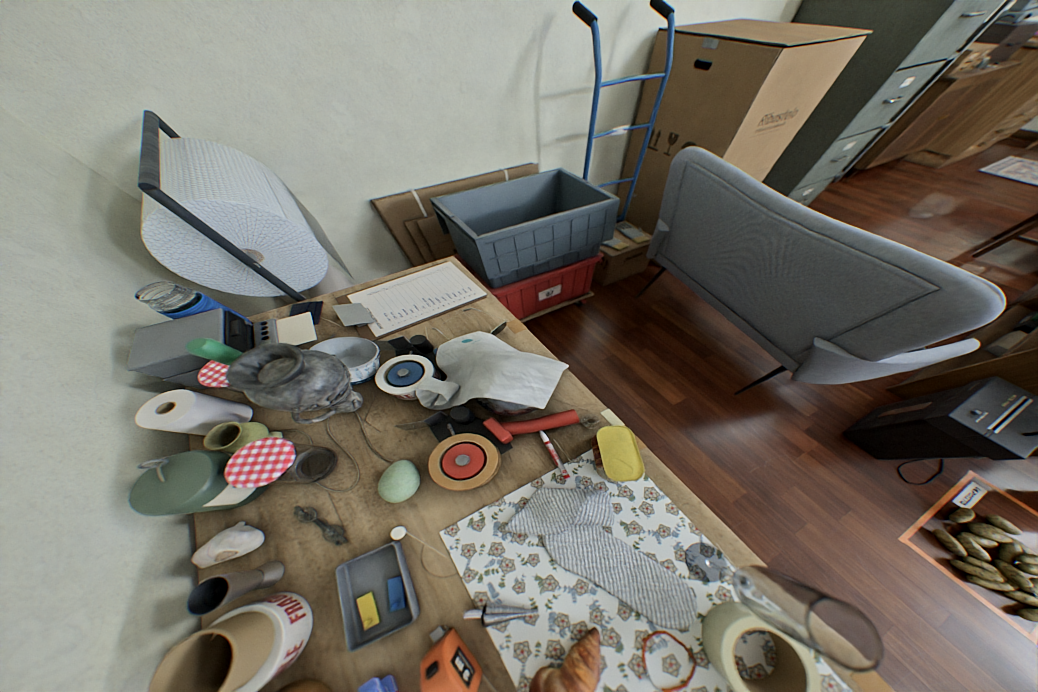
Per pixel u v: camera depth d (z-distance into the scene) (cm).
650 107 135.9
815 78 111.2
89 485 39.2
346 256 138.3
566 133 137.4
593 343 154.9
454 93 105.4
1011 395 92.8
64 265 56.4
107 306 58.6
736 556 41.7
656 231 125.5
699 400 134.6
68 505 36.3
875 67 130.5
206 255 65.6
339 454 51.0
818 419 128.4
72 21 64.0
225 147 80.1
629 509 45.2
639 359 148.5
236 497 43.5
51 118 72.6
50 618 30.1
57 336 47.4
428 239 138.6
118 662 31.9
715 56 107.0
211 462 40.9
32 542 32.2
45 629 29.4
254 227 65.4
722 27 113.2
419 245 140.2
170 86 76.7
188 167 65.7
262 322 61.7
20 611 28.9
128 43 69.1
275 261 73.5
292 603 37.9
